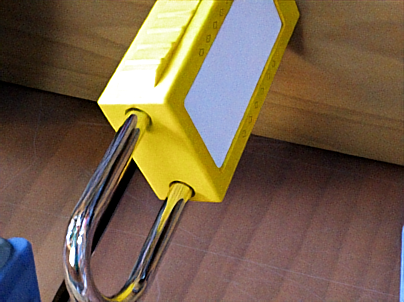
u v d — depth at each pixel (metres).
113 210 0.297
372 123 0.273
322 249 0.269
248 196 0.287
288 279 0.263
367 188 0.284
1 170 0.305
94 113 0.321
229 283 0.264
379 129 0.274
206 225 0.280
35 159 0.307
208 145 0.197
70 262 0.164
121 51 0.291
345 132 0.282
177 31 0.194
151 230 0.194
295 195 0.285
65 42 0.298
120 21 0.278
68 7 0.282
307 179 0.289
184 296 0.263
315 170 0.291
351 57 0.253
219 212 0.283
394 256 0.265
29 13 0.293
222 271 0.267
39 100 0.328
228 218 0.281
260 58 0.223
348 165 0.292
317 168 0.292
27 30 0.301
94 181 0.172
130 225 0.283
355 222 0.275
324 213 0.279
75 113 0.322
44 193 0.296
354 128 0.278
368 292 0.257
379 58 0.249
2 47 0.315
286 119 0.287
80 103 0.325
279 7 0.233
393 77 0.253
